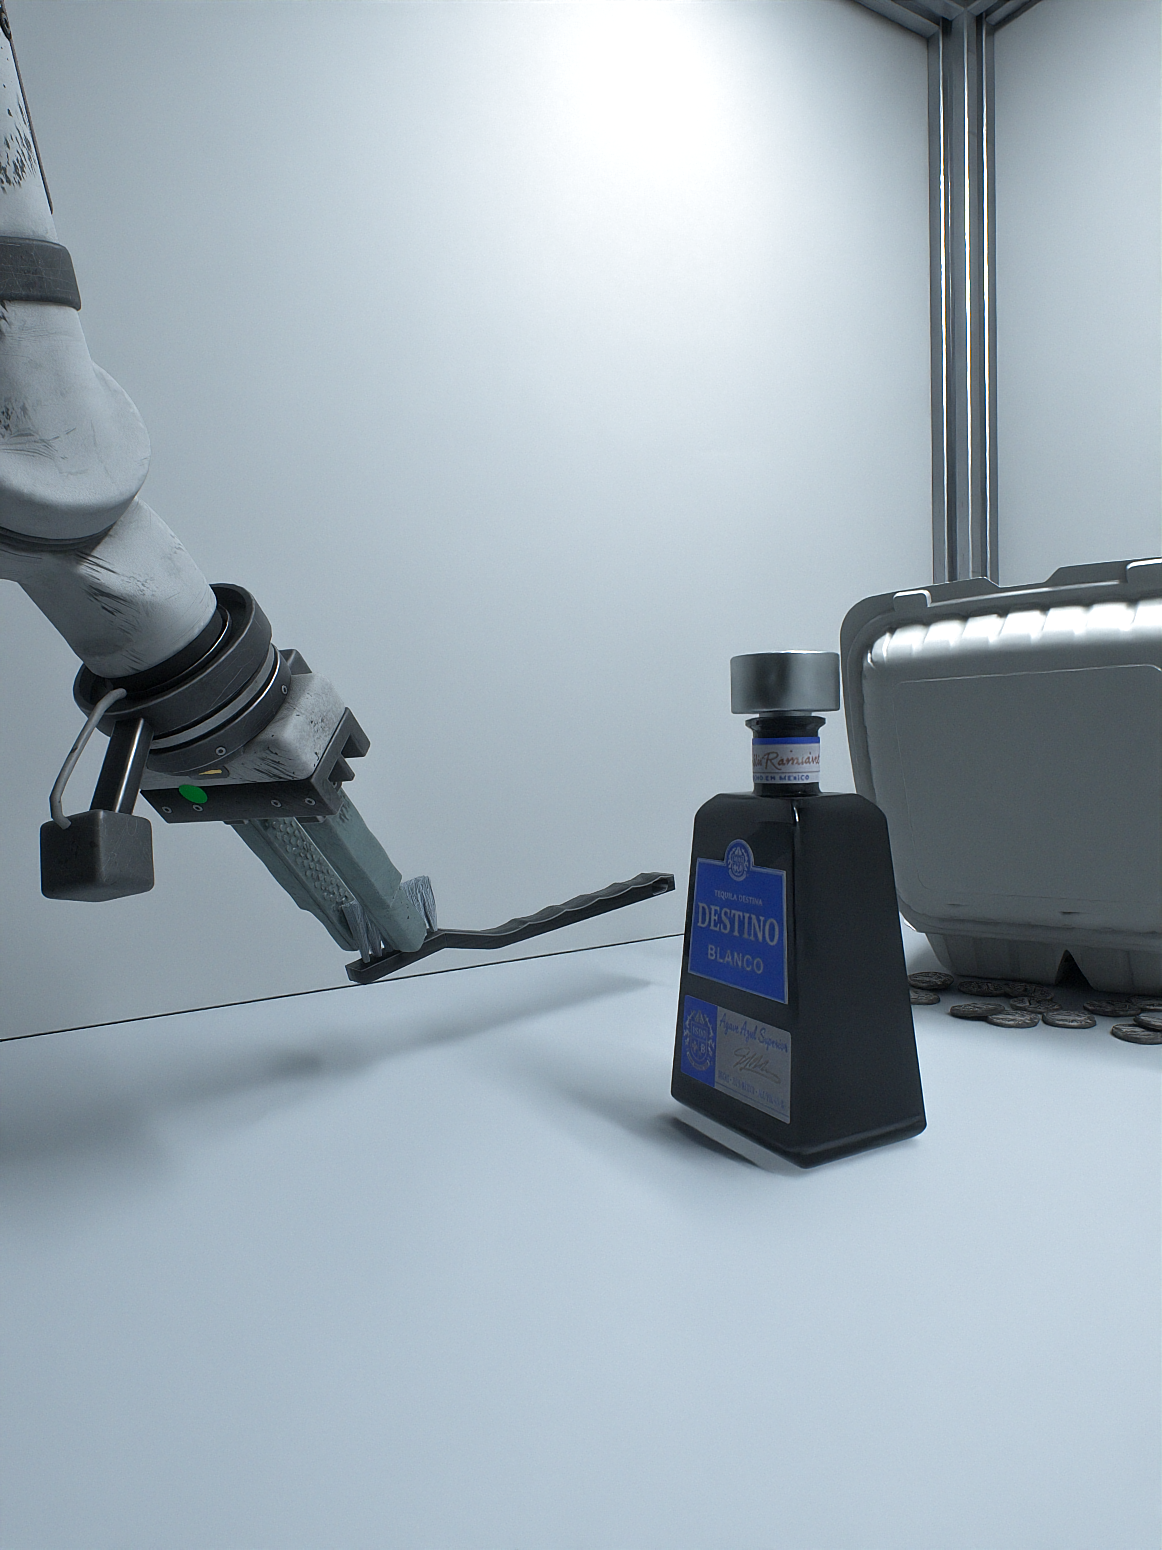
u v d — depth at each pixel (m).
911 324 0.870
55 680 0.527
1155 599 0.447
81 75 0.528
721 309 0.759
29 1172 0.353
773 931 0.346
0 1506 0.196
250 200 0.574
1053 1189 0.320
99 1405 0.226
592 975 0.628
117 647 0.317
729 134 0.759
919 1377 0.228
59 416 0.277
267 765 0.350
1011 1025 0.494
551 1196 0.324
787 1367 0.233
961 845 0.518
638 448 0.721
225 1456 0.209
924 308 0.879
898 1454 0.204
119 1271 0.284
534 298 0.673
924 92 0.873
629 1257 0.285
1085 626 0.453
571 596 0.694
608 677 0.712
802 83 0.797
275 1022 0.539
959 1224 0.299
